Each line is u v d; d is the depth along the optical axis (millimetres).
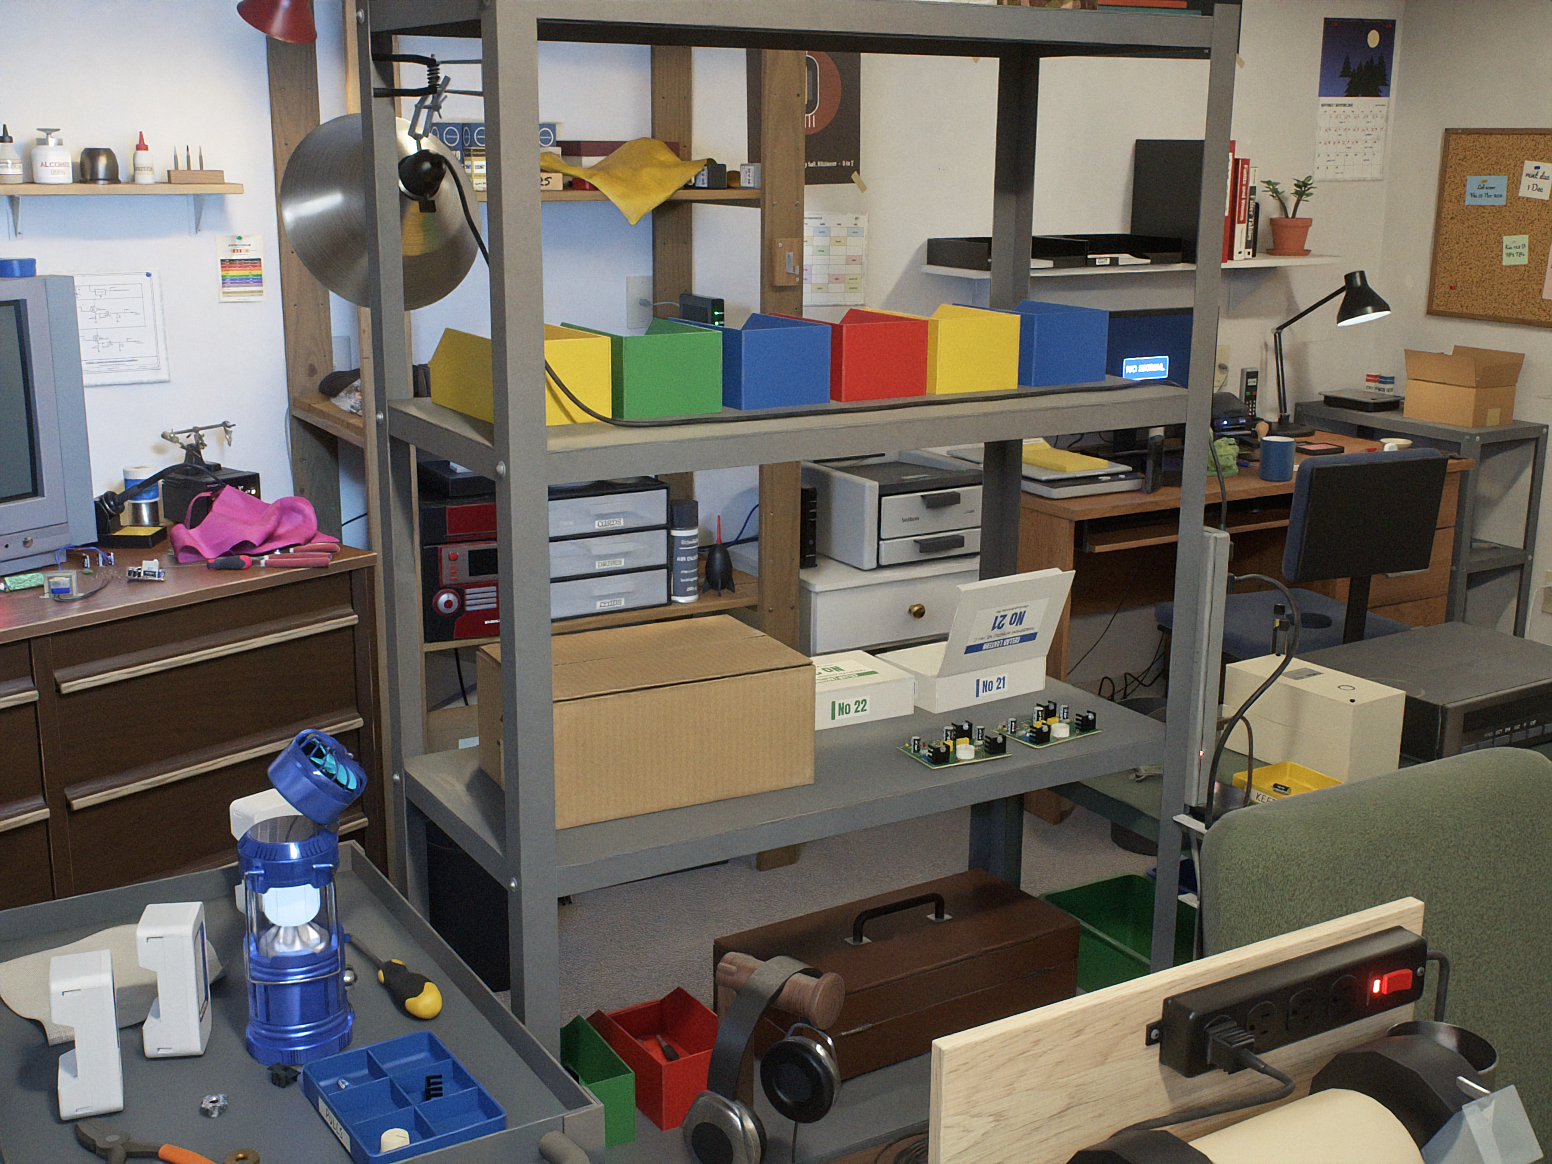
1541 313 4645
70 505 3005
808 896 3662
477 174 3209
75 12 3208
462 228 1848
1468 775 1967
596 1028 1988
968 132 4259
